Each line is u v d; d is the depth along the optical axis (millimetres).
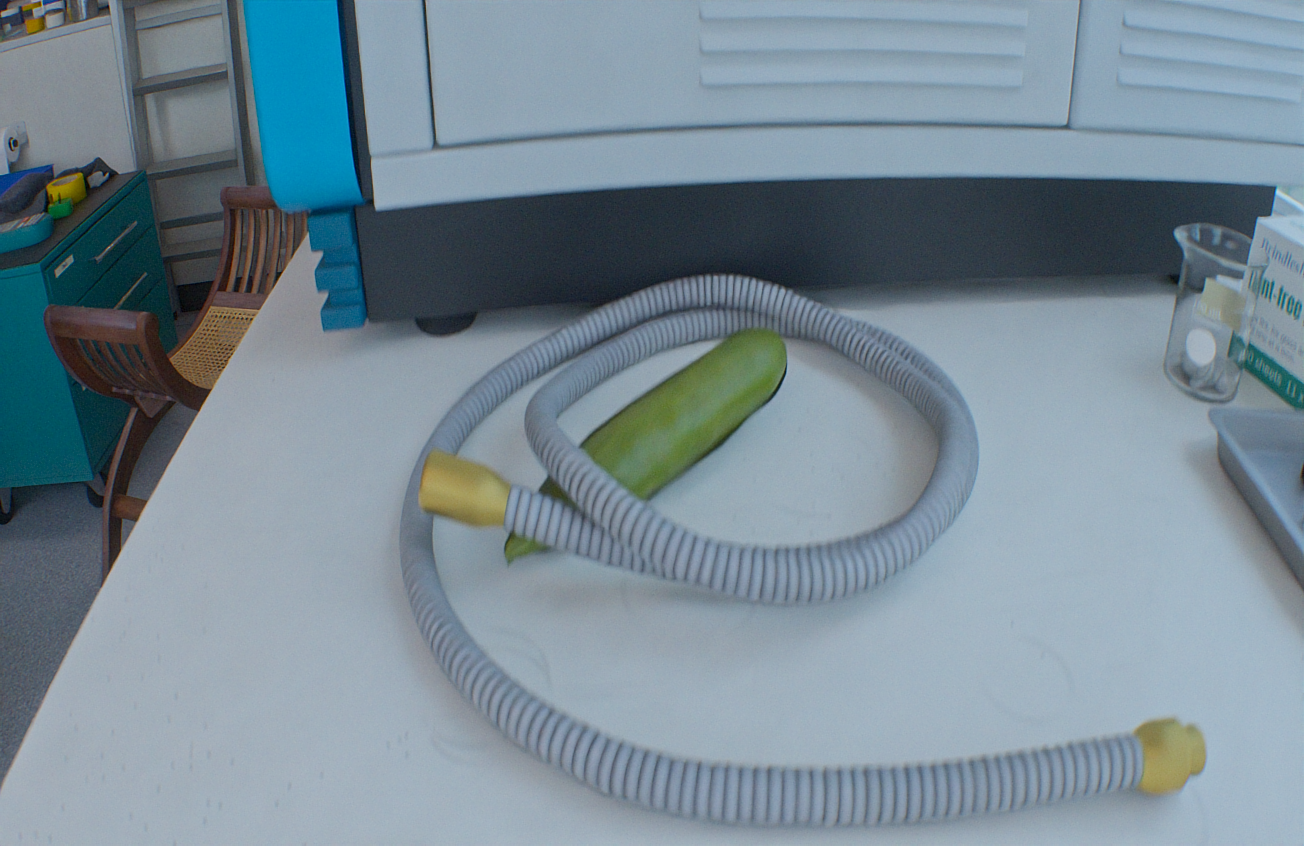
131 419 1757
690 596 342
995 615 324
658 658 316
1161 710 278
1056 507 375
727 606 336
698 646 320
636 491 365
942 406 390
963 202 506
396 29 424
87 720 288
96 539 1921
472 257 494
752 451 419
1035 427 427
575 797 269
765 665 311
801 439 426
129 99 2493
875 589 340
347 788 271
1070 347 496
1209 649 298
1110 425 426
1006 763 247
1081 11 448
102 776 269
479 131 446
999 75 456
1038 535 360
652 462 369
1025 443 416
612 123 452
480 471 331
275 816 261
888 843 250
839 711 292
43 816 253
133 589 347
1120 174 489
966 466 351
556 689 306
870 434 427
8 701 1498
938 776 247
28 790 261
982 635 316
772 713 294
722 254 507
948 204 506
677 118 454
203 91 2661
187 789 267
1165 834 239
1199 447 407
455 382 481
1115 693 287
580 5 426
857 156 473
